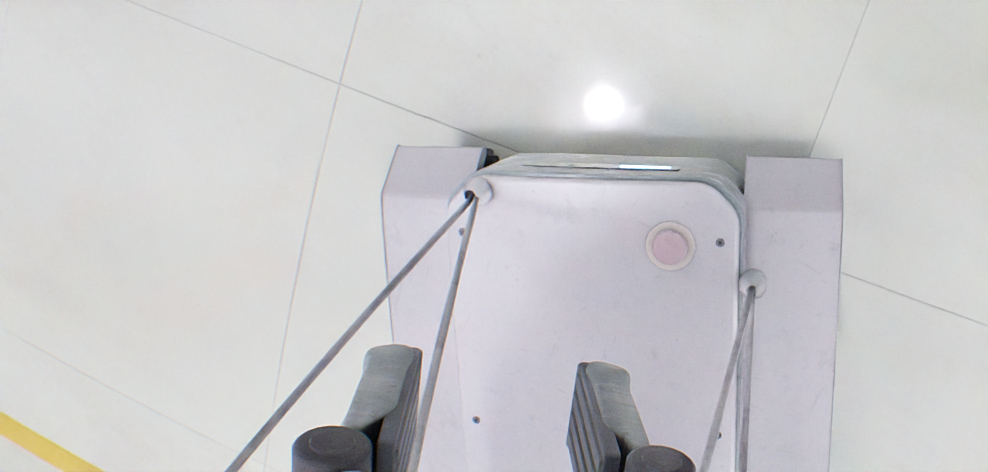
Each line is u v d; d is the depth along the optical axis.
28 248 0.997
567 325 0.764
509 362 0.773
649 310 0.760
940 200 0.960
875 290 0.983
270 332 1.011
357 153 0.960
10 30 0.934
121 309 1.011
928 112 0.940
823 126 0.945
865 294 0.984
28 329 1.024
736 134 0.949
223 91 0.947
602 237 0.746
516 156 0.840
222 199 0.976
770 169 0.830
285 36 0.933
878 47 0.926
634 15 0.923
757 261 0.815
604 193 0.738
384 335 1.007
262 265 0.992
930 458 1.027
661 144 0.952
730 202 0.750
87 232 0.990
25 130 0.962
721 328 0.762
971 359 0.999
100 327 1.018
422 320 0.834
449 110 0.948
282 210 0.977
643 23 0.925
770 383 0.840
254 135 0.958
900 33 0.922
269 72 0.942
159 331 1.016
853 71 0.932
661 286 0.755
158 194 0.976
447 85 0.942
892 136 0.946
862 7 0.917
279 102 0.949
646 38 0.928
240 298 1.003
